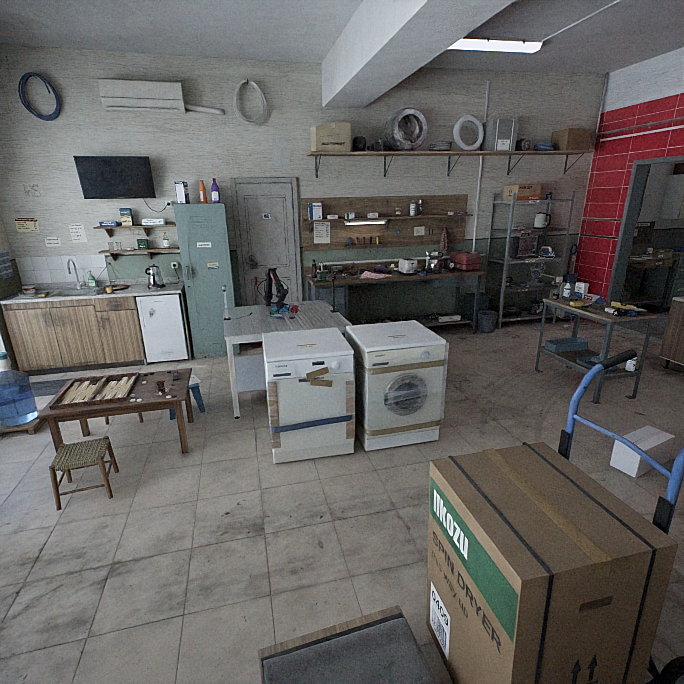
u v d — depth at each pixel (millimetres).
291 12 3580
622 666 1353
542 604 1179
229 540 2403
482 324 5879
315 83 4952
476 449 3204
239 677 1725
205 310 4985
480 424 3551
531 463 1598
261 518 2560
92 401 2973
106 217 4879
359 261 5713
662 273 6647
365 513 2581
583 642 1267
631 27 4152
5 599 2096
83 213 4815
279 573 2185
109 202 4840
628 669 1363
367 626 1776
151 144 4761
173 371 3539
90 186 4625
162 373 3503
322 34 4065
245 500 2715
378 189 5494
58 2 3373
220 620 1954
